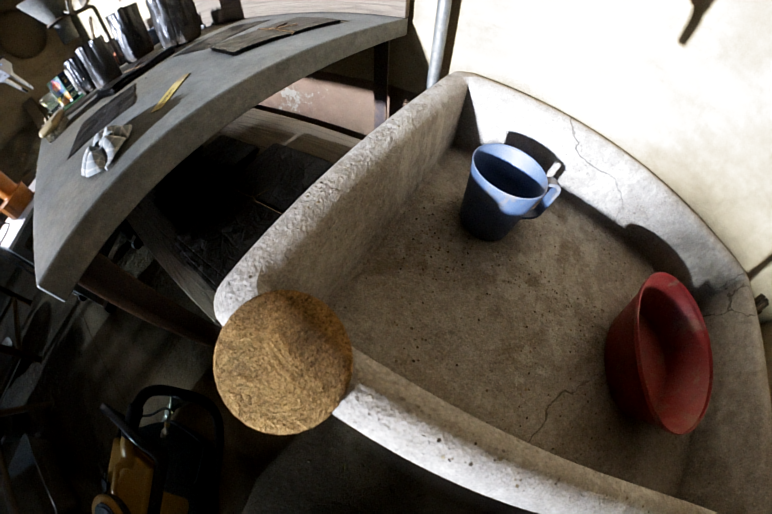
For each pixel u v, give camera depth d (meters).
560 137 0.371
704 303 0.323
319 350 0.159
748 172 0.153
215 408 0.614
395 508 0.628
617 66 0.239
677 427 0.178
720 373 0.213
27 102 0.755
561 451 0.257
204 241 0.495
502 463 0.139
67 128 0.269
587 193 0.416
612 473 0.226
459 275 0.376
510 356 0.322
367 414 0.156
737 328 0.205
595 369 0.307
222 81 0.220
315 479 0.667
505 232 0.379
